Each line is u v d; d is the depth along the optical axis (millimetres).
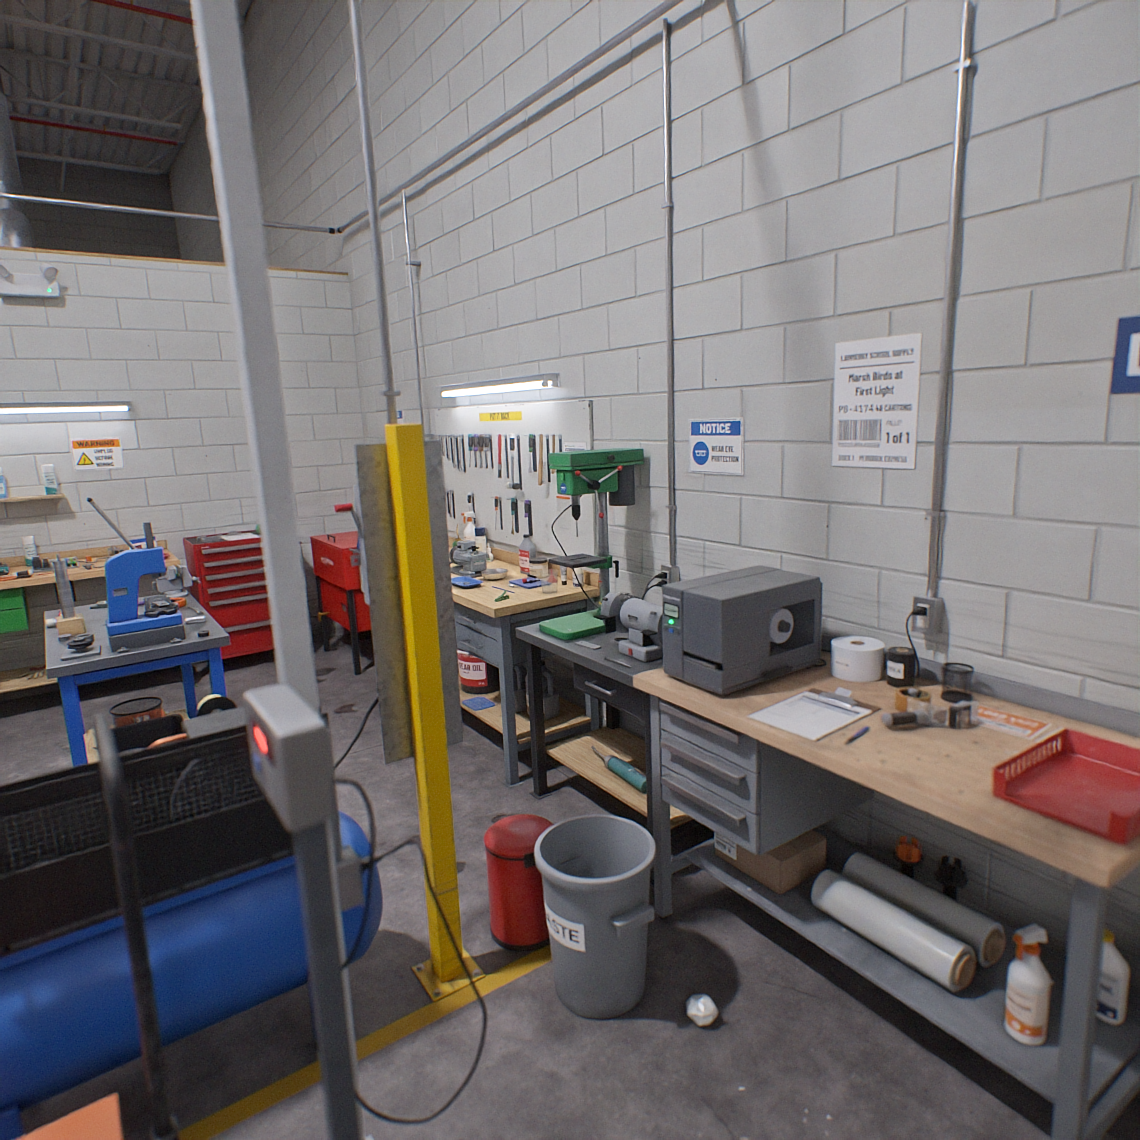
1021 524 2107
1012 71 1970
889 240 2308
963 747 1912
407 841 1737
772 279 2676
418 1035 2229
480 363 4495
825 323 2524
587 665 2986
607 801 3506
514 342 4146
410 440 2097
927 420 2284
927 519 2331
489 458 4526
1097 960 1514
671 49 2910
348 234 5920
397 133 4953
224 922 2004
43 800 1789
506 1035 2215
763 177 2646
